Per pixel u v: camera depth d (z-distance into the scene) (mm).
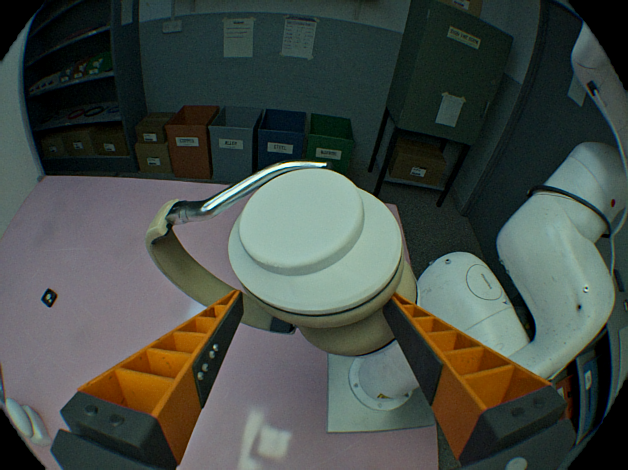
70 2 908
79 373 393
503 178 1726
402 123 1708
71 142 1885
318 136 1842
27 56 1084
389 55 1734
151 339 481
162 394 73
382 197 2224
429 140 2214
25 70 1180
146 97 1978
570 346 143
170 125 1781
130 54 1556
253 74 1890
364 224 144
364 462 376
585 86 130
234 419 410
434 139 2201
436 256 1866
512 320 215
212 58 1784
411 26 1440
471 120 1627
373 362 400
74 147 1926
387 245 139
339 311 135
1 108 389
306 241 132
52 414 305
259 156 1975
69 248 582
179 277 228
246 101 2051
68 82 1438
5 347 341
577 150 176
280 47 1738
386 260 135
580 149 172
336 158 1965
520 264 209
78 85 1768
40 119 1748
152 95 1971
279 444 390
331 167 165
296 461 372
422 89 1523
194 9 1474
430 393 88
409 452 388
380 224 146
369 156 2376
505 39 1161
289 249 132
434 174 2054
